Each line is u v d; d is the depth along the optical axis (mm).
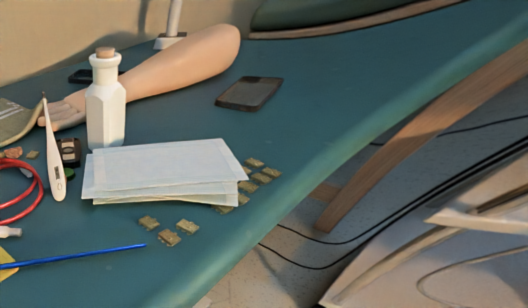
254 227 322
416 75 514
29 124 491
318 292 1063
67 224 334
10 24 694
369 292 896
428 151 1597
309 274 1120
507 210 625
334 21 978
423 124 982
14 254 305
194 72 582
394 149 1026
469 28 578
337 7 959
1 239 322
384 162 1050
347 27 959
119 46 927
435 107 963
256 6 1308
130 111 547
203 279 280
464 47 539
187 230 309
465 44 545
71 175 396
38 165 430
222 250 297
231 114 511
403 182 1457
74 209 352
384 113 462
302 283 1093
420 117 979
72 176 397
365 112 466
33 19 721
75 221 336
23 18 706
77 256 280
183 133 472
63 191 356
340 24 965
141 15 925
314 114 484
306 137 437
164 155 372
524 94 1795
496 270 944
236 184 354
